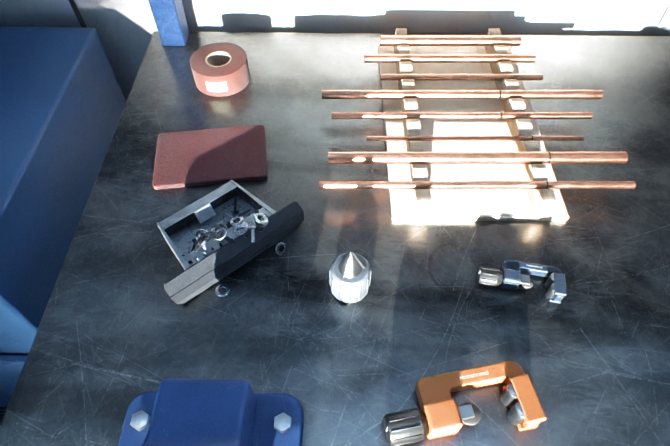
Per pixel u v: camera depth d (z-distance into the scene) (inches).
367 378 20.64
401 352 21.30
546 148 28.34
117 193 26.39
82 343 21.52
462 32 35.63
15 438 19.26
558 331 21.86
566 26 35.13
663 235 24.85
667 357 21.18
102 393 20.27
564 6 33.96
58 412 19.83
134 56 37.62
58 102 28.42
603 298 22.80
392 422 18.54
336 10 34.45
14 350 28.67
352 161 25.62
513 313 22.36
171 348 21.39
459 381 19.65
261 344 21.50
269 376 20.69
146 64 32.76
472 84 31.06
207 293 22.93
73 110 29.97
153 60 33.01
